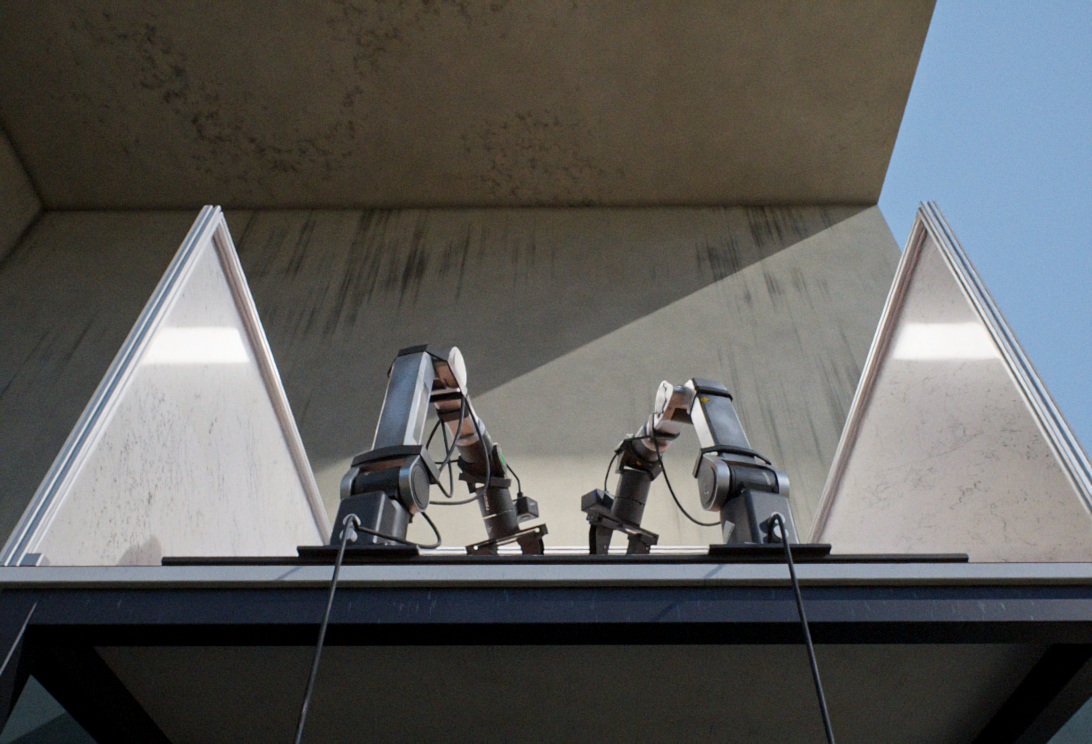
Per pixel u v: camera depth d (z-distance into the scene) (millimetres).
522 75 2931
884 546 1560
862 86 2957
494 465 1405
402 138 3100
